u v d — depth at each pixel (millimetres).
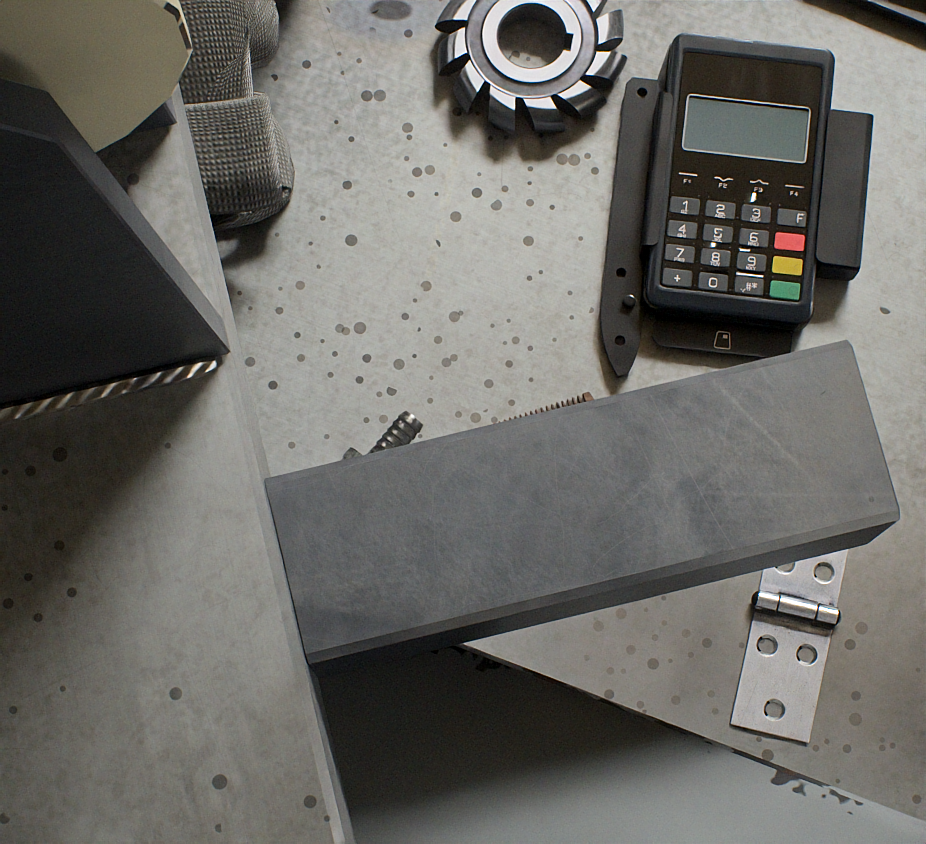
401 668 722
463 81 873
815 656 843
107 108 501
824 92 869
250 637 644
